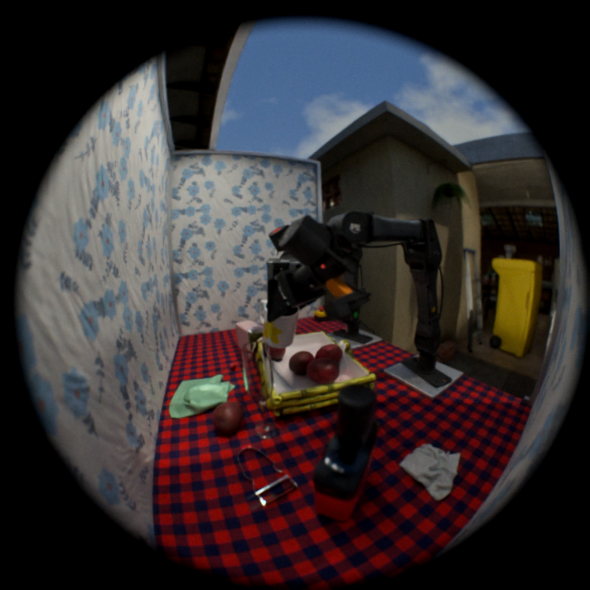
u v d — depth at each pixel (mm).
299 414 488
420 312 543
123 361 309
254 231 1120
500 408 368
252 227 1111
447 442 330
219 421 391
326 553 155
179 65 750
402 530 172
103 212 247
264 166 1064
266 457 345
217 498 248
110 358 259
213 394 534
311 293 432
